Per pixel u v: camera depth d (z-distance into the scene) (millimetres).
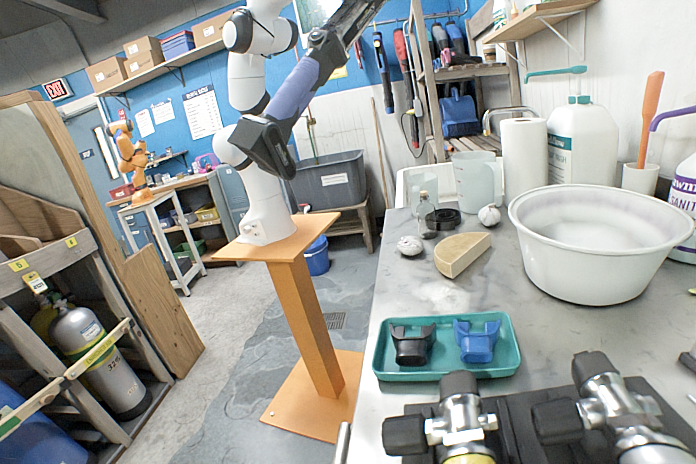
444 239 582
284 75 2606
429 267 554
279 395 1385
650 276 330
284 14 2363
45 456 931
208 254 3015
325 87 2617
